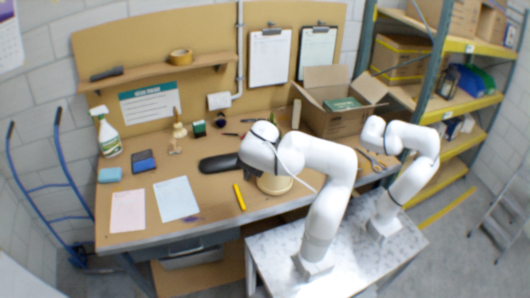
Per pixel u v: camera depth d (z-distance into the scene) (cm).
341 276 95.8
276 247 106.6
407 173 77.3
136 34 105.3
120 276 157.9
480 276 151.4
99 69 107.0
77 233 164.4
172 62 113.1
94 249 172.0
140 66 114.3
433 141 75.5
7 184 115.3
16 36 78.4
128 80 106.2
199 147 130.5
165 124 139.3
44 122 110.9
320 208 64.1
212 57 120.7
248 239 109.2
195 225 96.7
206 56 121.7
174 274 145.6
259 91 149.1
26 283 91.2
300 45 137.6
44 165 124.1
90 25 96.1
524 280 132.6
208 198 107.0
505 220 191.9
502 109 197.5
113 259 168.5
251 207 104.5
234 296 157.7
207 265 152.5
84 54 99.5
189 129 141.3
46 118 110.3
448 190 229.8
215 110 146.1
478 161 240.9
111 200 102.1
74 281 147.1
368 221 110.9
